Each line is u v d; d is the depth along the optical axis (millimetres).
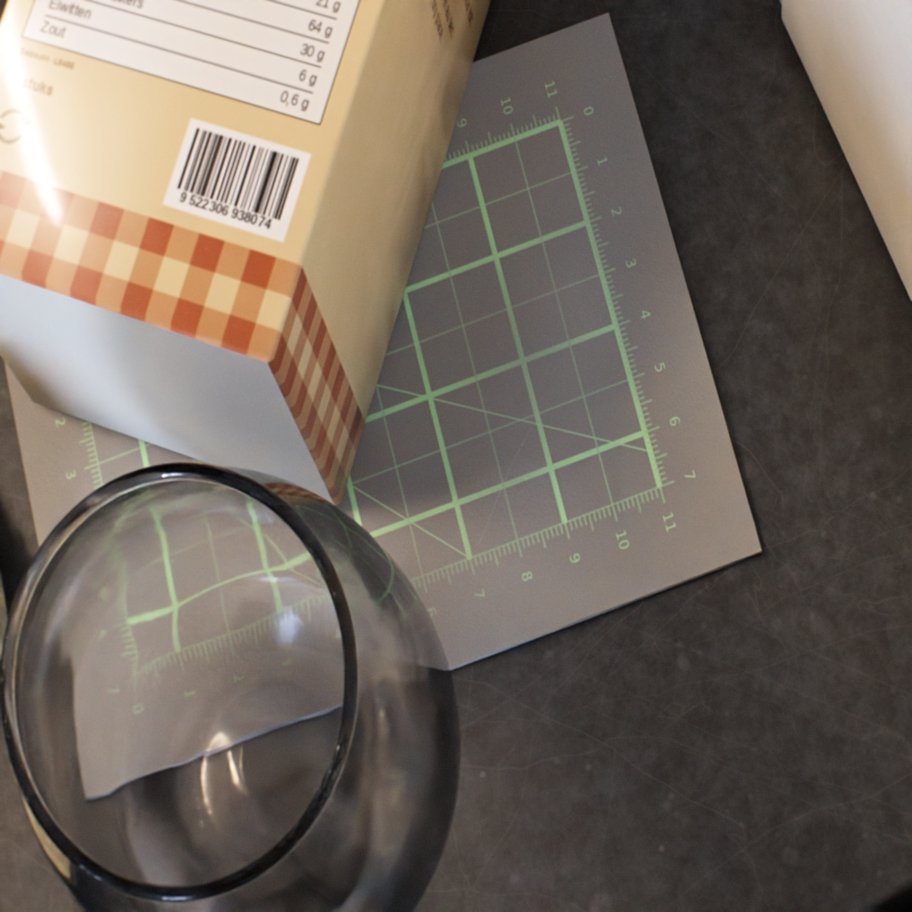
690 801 594
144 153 550
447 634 608
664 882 589
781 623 605
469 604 610
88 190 549
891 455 615
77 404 618
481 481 619
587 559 611
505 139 644
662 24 653
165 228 544
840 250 631
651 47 651
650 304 628
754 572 609
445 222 639
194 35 558
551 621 607
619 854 592
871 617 603
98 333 559
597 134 643
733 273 631
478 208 640
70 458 629
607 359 625
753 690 601
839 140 633
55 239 546
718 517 611
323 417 583
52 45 561
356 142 560
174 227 544
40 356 592
